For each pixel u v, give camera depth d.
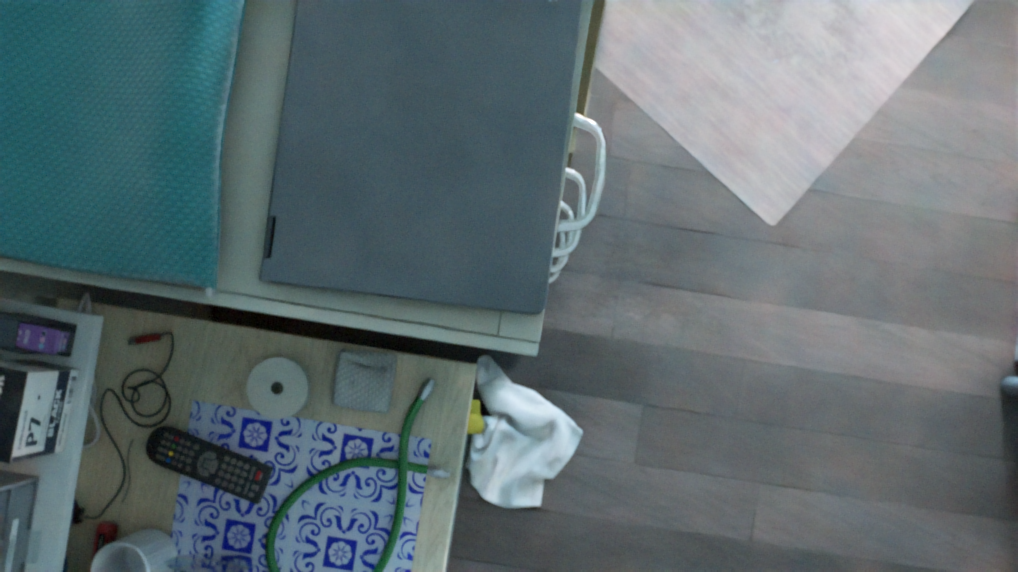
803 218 2.138
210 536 1.375
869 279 2.132
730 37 2.151
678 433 2.119
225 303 0.810
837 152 2.141
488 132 0.791
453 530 2.111
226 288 0.810
